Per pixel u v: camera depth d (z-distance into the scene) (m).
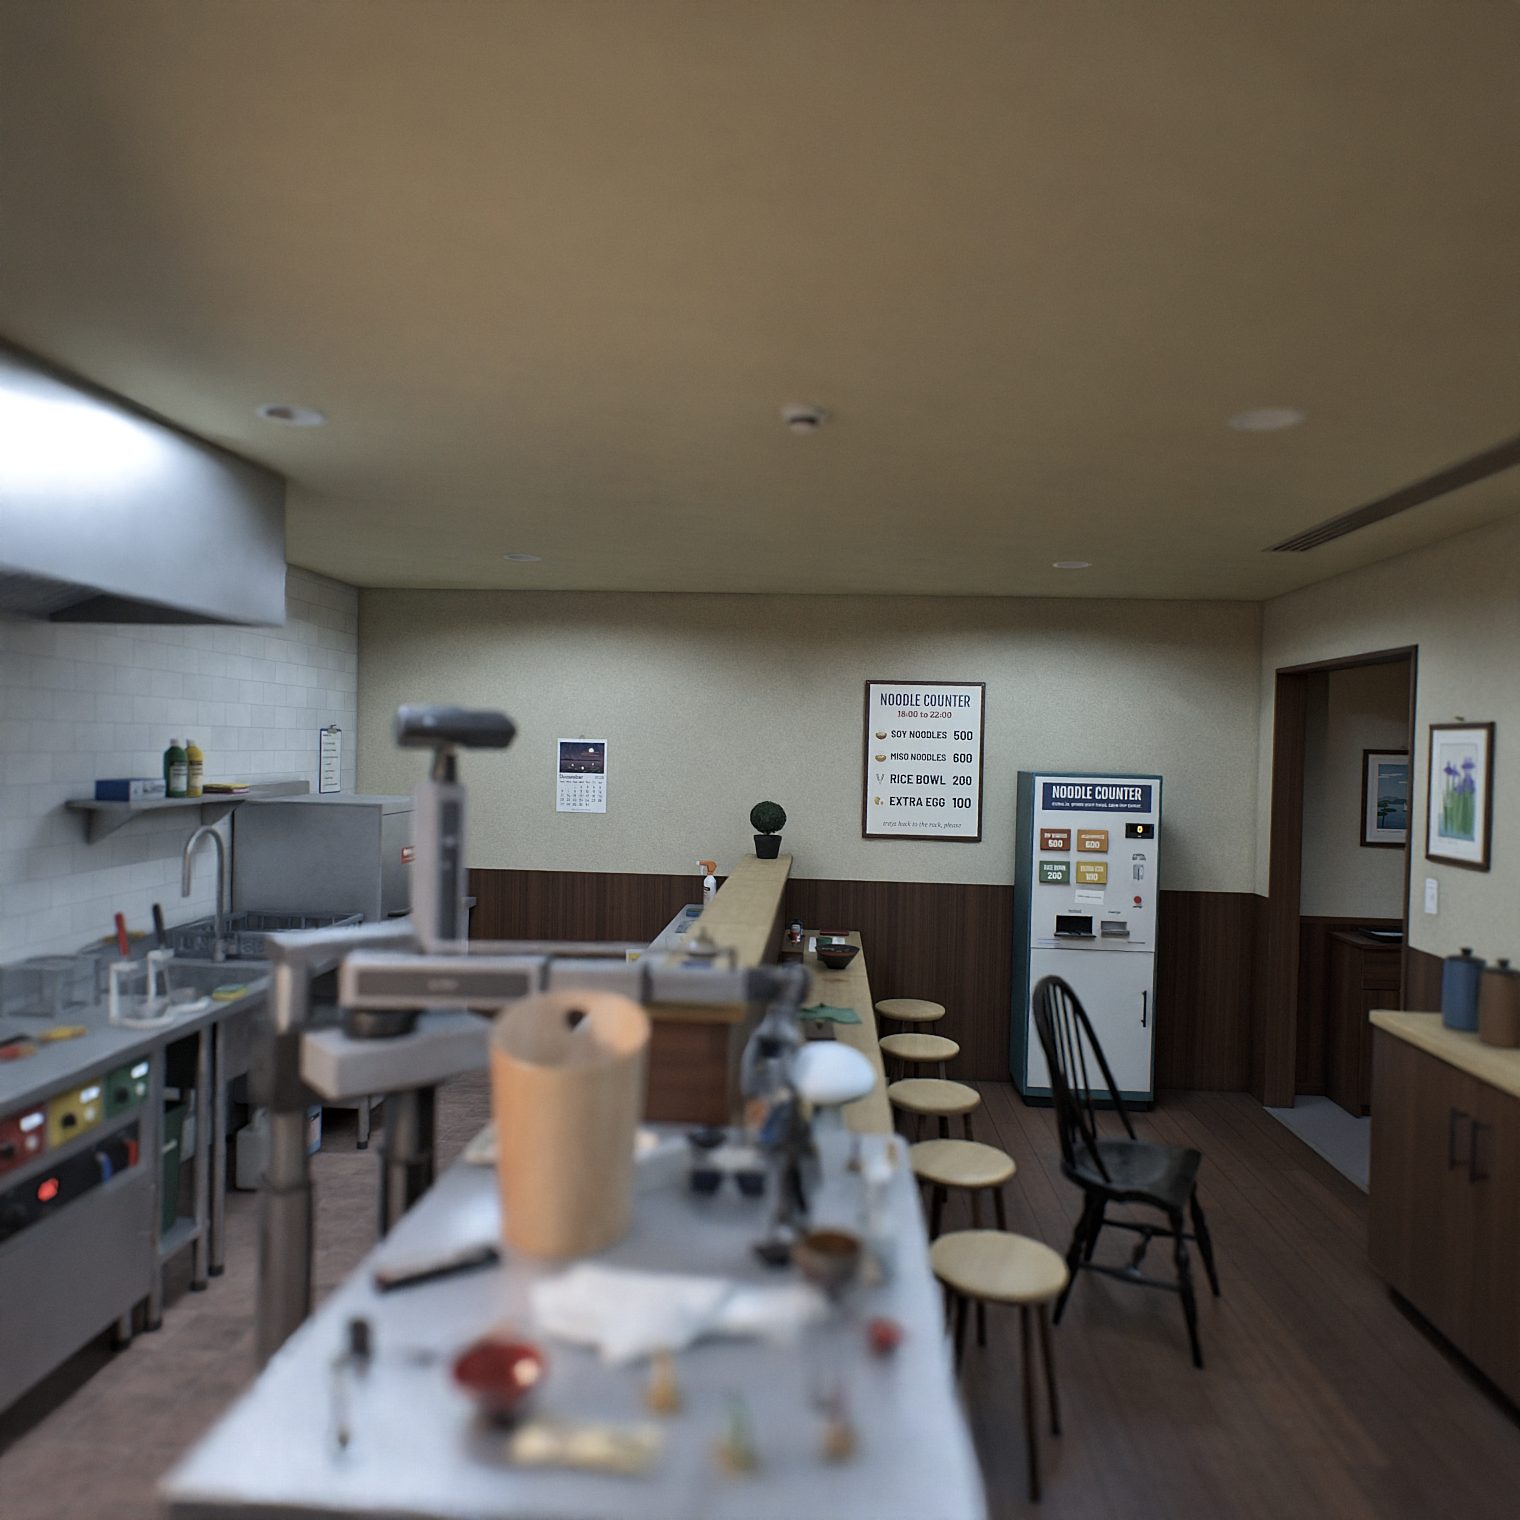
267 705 4.817
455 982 2.198
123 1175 2.885
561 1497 1.193
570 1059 1.971
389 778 5.725
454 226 1.658
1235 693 5.441
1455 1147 3.002
